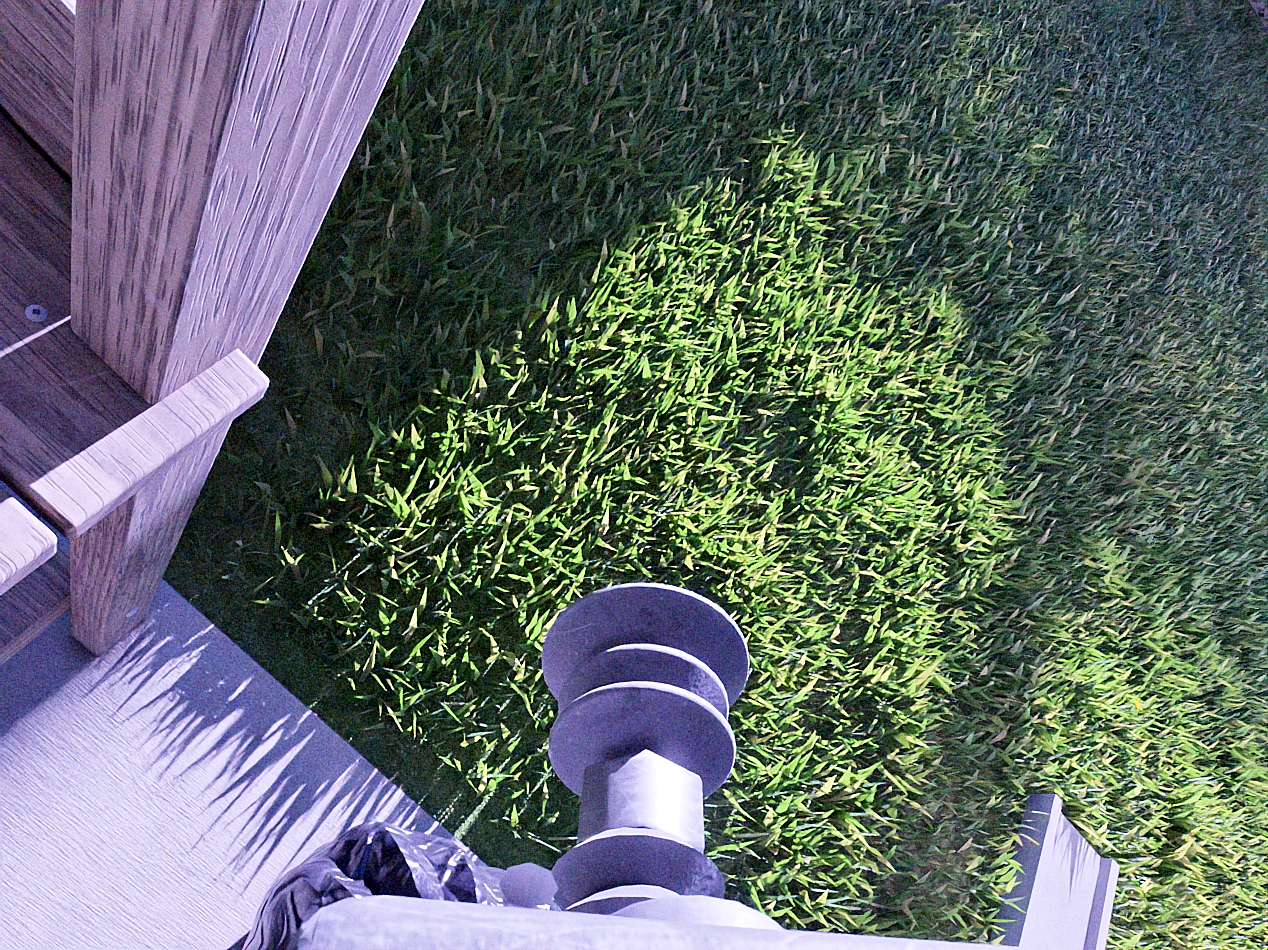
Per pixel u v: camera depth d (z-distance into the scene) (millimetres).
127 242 253
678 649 91
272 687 1097
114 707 991
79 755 958
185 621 1062
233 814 1028
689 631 92
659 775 78
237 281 291
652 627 91
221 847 1010
